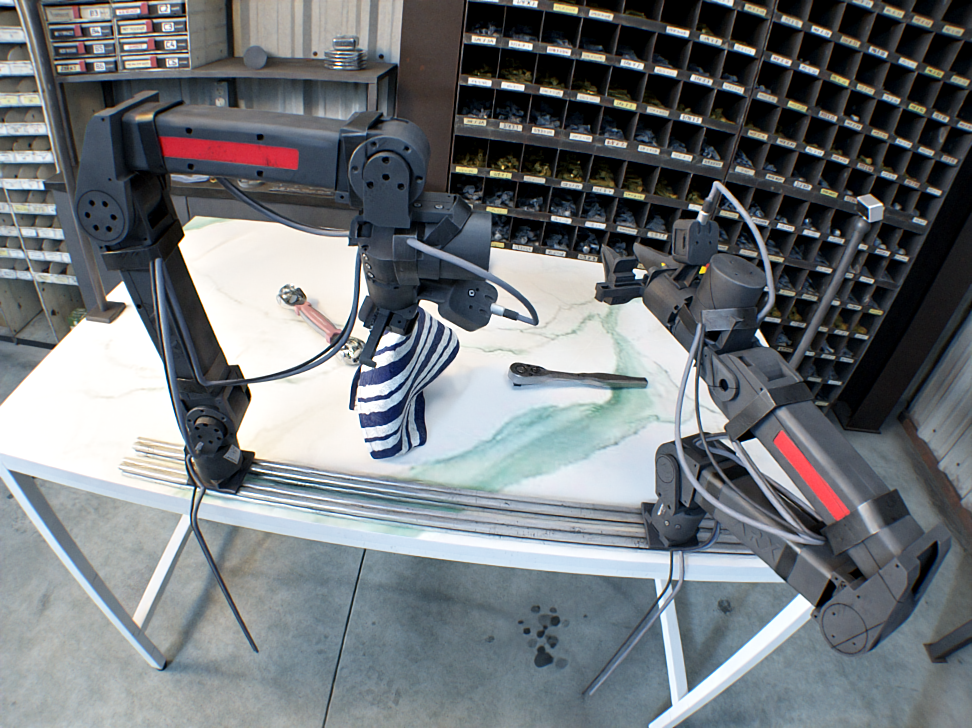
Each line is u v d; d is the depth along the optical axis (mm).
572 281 1194
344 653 1333
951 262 1727
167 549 1269
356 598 1468
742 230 1742
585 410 860
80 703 1076
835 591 400
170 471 644
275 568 1505
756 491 519
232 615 1365
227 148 387
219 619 1348
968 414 1953
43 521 764
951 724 1220
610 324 1071
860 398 2343
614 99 1379
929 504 1946
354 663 1315
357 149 388
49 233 1724
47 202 1649
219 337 900
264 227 1249
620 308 1126
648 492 736
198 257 1109
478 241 442
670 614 1296
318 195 1496
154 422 728
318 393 821
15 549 1361
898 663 1370
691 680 1348
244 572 1477
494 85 1386
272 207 1539
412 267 449
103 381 777
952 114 1263
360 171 399
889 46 1197
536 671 1353
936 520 1873
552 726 1232
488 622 1458
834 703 1276
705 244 547
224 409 554
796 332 1843
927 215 1483
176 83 1723
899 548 345
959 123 1259
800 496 752
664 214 1719
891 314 2125
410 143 389
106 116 345
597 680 1342
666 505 602
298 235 1230
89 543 1442
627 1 1453
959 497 1921
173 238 461
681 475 585
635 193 1542
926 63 1260
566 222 1620
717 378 509
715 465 477
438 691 1283
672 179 1665
